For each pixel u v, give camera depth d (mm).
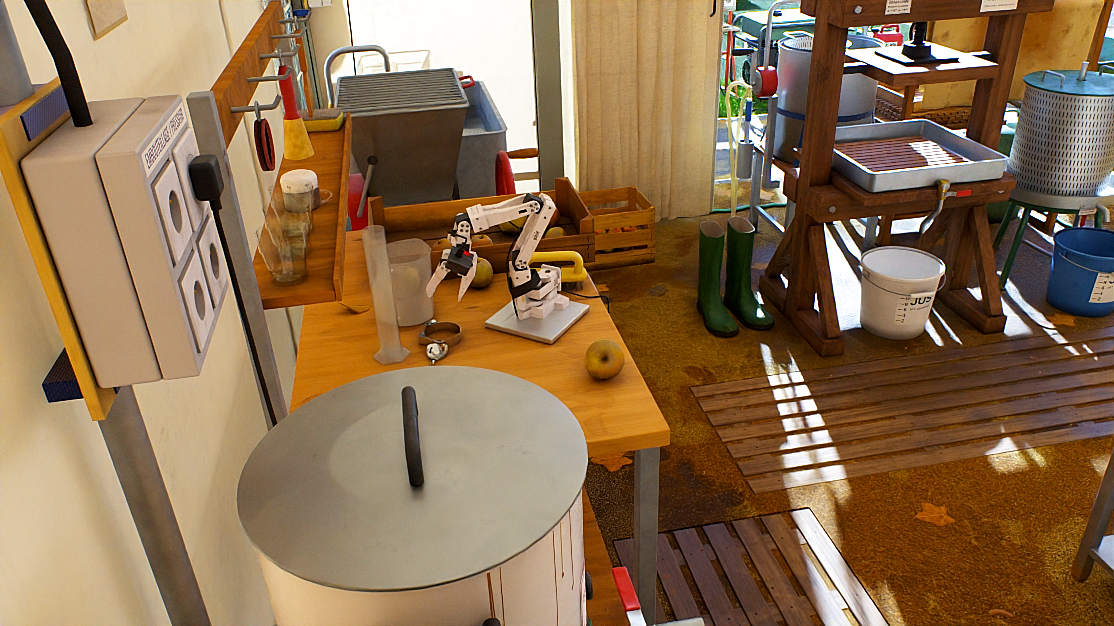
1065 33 3545
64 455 877
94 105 830
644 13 3762
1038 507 2392
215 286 887
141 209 717
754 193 4042
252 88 1341
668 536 2358
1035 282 3578
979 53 2986
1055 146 3237
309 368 1584
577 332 1663
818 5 2828
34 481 808
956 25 3436
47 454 840
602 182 4111
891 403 2857
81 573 885
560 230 1975
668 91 3958
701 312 3416
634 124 3994
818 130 2960
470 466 808
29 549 784
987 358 3090
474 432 855
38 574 795
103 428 896
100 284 740
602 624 1818
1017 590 2134
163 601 1030
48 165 687
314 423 891
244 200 2005
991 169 2924
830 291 3105
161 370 790
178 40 1558
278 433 886
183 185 816
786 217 3718
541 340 1631
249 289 1143
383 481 793
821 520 2380
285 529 755
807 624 2067
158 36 1424
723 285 3666
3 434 761
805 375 3027
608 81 3870
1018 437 2671
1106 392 2865
